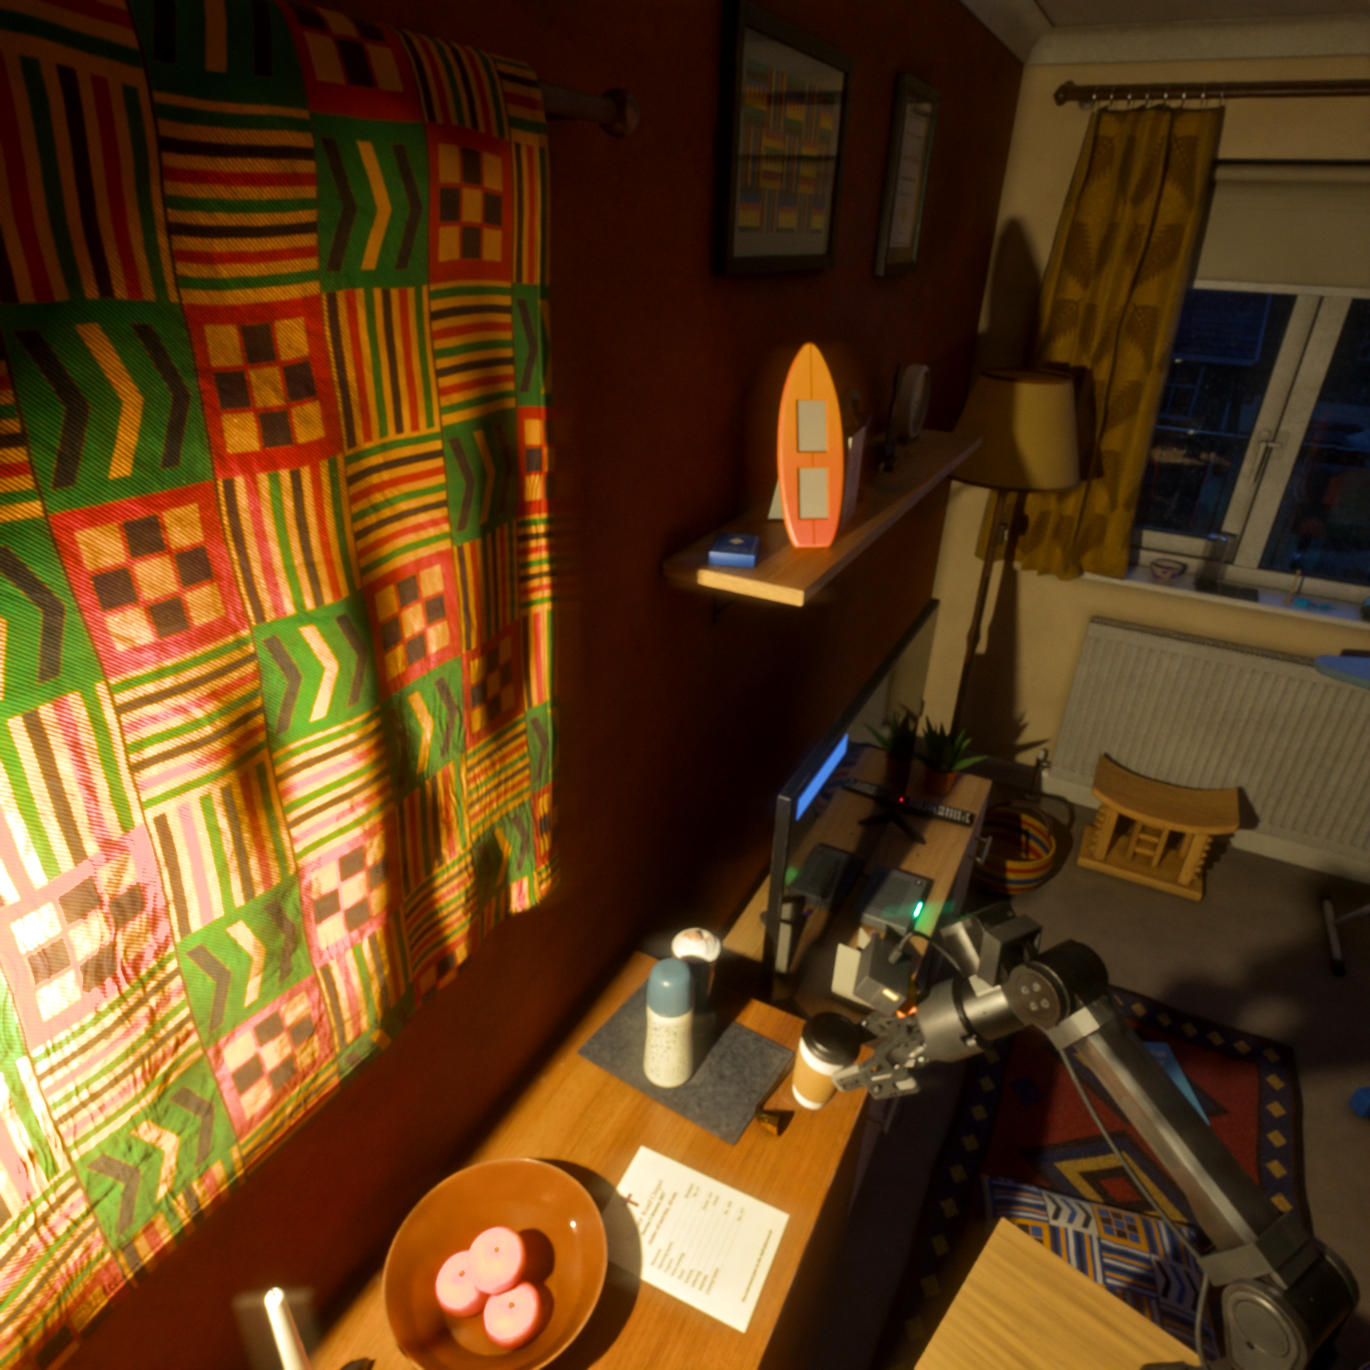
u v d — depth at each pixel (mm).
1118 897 2879
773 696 1892
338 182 562
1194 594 2846
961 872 2340
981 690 3355
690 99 1050
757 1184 1138
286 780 653
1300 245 2458
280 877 663
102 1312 614
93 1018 549
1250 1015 2459
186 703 556
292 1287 928
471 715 818
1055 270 2591
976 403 2479
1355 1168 2061
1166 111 2429
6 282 417
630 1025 1350
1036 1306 1061
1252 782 2947
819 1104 1000
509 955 1162
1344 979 2593
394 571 694
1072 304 2684
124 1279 624
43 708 478
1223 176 2446
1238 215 2493
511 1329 929
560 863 1225
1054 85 2518
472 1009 1113
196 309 503
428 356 664
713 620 1498
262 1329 902
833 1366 1663
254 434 553
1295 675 2754
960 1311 1053
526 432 792
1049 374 2554
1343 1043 2384
